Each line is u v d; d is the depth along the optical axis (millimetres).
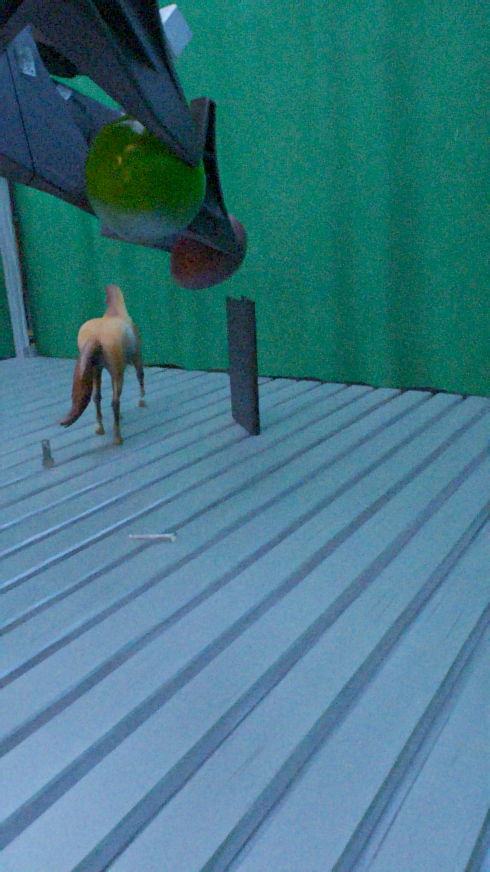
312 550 474
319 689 334
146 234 294
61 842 257
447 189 818
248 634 381
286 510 542
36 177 296
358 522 526
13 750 304
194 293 1058
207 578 444
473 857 244
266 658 359
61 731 314
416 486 577
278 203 944
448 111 794
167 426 787
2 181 1197
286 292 975
